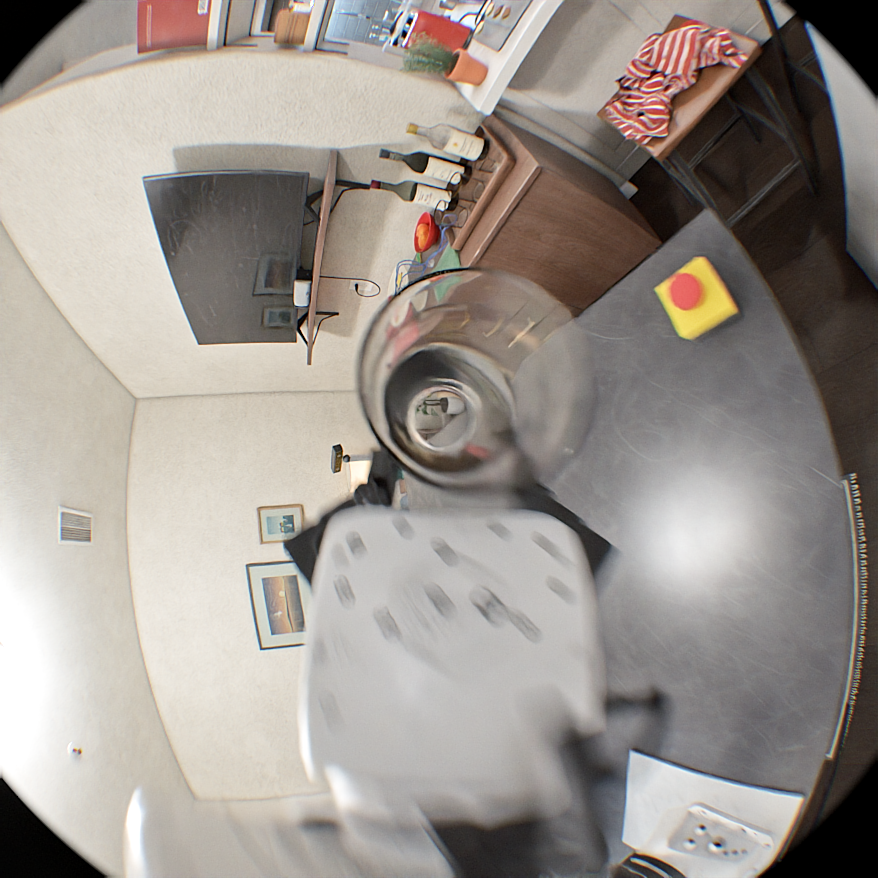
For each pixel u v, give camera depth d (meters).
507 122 0.715
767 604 0.199
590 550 0.128
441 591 0.096
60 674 0.510
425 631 0.086
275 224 0.873
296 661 1.715
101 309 0.989
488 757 0.055
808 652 0.133
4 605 0.359
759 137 0.428
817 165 0.290
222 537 1.824
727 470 0.269
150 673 1.240
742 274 0.226
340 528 0.116
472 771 0.052
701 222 0.254
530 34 0.348
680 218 0.853
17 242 0.419
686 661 0.278
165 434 1.860
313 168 0.815
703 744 0.205
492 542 0.110
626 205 0.833
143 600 1.424
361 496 0.146
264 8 0.833
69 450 1.000
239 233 0.856
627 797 0.265
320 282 1.369
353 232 1.135
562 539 0.111
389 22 1.319
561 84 0.632
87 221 0.585
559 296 1.127
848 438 0.417
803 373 0.180
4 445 0.527
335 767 0.053
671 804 0.188
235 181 0.669
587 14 0.356
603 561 0.123
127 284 0.949
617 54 0.475
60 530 0.841
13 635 0.347
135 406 1.804
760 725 0.147
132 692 0.979
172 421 1.910
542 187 0.650
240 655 1.581
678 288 0.249
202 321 1.203
